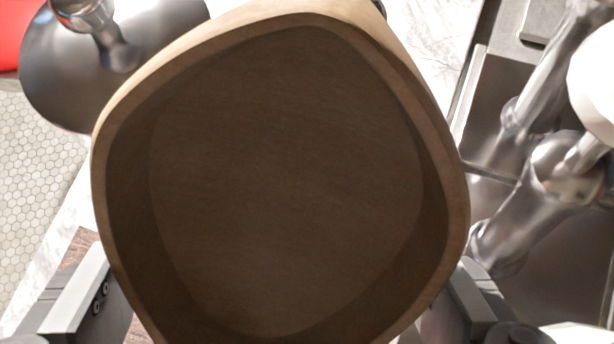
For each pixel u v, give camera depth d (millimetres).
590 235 412
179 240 126
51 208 1503
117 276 117
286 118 108
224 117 109
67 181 1528
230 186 119
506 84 462
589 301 396
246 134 112
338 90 103
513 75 465
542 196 263
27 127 1602
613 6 287
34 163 1558
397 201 114
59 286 117
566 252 409
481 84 465
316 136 110
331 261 125
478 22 533
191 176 118
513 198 308
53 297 113
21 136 1594
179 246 126
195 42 86
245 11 84
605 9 290
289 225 123
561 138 261
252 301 133
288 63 101
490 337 96
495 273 404
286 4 80
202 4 251
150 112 105
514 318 110
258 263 128
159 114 109
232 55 99
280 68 101
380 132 106
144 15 244
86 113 234
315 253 125
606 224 414
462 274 117
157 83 92
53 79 240
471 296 109
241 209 122
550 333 158
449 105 484
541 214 286
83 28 219
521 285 404
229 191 120
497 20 532
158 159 116
